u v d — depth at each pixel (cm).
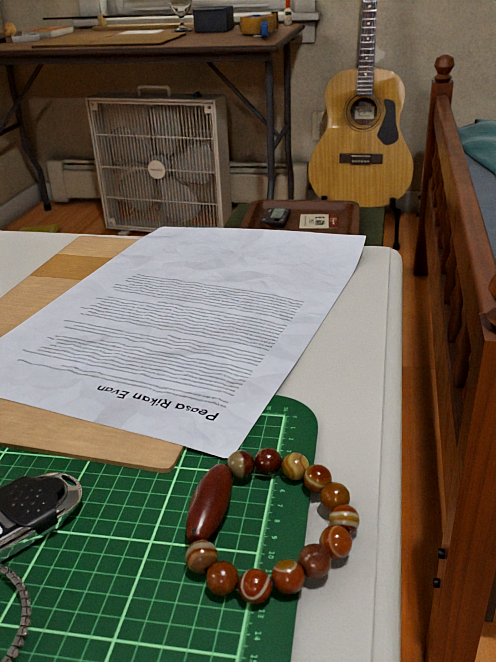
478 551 81.4
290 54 252.5
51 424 37.2
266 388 39.8
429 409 156.5
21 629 25.6
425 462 140.6
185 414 37.4
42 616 26.7
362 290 51.3
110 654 25.1
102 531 30.5
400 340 46.3
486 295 81.3
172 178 251.3
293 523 30.4
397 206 272.9
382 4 237.3
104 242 61.5
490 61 239.4
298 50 251.2
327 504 30.3
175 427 36.4
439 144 161.9
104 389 40.0
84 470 34.2
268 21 208.5
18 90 283.0
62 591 27.7
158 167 246.0
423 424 151.8
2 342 45.9
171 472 33.8
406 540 122.5
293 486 32.5
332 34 245.8
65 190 295.6
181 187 247.4
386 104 229.5
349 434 36.3
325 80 254.7
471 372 74.1
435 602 92.8
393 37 242.0
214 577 26.5
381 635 25.9
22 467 34.6
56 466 34.6
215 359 42.7
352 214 169.1
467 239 97.4
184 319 47.8
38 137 292.3
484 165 150.5
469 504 77.9
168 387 39.8
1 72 270.1
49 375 41.6
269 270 54.3
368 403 38.6
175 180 251.4
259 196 277.9
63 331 47.0
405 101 252.5
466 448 73.8
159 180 252.2
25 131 270.0
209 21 222.7
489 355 67.3
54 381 40.9
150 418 37.2
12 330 47.4
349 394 39.5
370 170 236.8
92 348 44.6
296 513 31.0
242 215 179.1
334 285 52.1
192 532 28.6
